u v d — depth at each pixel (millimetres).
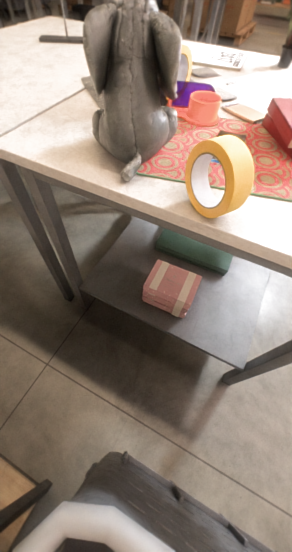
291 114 480
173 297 827
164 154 479
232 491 837
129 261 1079
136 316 930
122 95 363
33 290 1264
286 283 1337
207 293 997
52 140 501
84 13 1738
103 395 994
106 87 378
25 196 678
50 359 1069
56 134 515
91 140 506
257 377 1052
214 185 426
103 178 432
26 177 560
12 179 616
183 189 421
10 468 762
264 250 357
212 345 873
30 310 1199
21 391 993
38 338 1121
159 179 435
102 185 421
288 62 790
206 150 318
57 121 548
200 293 996
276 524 794
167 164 459
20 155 466
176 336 889
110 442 905
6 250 1410
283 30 4728
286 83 727
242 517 801
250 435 931
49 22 1068
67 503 235
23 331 1137
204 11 3846
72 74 718
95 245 1452
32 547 211
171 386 1021
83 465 865
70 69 741
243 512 807
